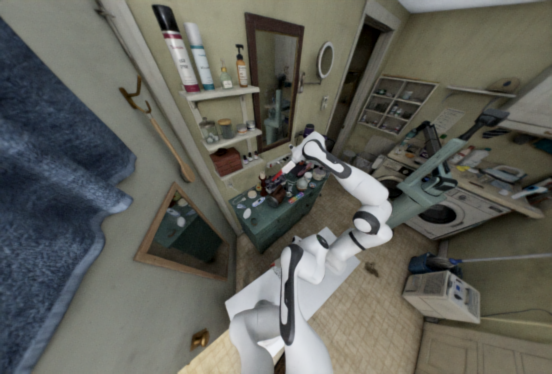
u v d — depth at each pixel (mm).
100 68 320
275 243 1701
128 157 363
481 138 1397
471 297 944
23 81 190
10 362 158
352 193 532
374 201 474
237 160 830
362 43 1936
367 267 1530
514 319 789
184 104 574
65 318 219
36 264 186
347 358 1044
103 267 284
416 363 1029
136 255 356
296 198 1169
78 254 227
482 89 1172
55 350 204
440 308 1048
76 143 252
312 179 1392
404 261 1587
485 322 892
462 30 1183
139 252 362
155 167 473
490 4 1021
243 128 728
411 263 1533
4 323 159
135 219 374
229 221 1382
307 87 1004
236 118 777
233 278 1316
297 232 1817
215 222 1022
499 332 809
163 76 482
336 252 706
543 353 633
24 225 174
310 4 664
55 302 199
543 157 1184
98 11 323
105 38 338
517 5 971
